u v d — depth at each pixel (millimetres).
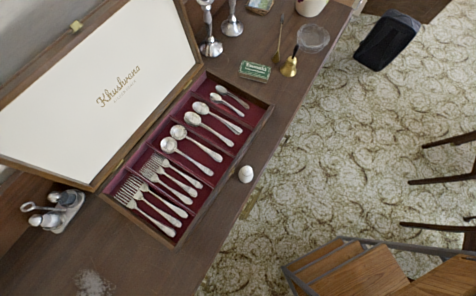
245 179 552
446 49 1966
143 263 517
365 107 1743
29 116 356
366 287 896
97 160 511
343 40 1982
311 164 1571
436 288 550
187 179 562
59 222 521
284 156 1589
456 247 1397
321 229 1420
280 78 707
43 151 399
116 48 426
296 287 1249
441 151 1623
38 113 365
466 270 563
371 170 1564
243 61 703
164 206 549
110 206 561
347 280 904
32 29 383
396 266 925
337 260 1128
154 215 542
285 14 806
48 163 417
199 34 766
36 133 376
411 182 1501
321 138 1643
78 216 551
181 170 582
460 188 1529
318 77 1836
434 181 1355
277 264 1346
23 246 525
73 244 529
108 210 557
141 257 522
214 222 552
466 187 1533
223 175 543
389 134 1664
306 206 1469
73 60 372
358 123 1692
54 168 432
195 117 625
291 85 699
